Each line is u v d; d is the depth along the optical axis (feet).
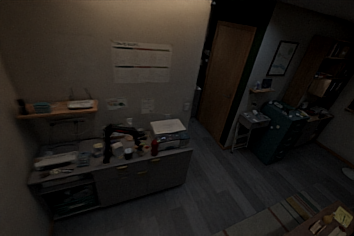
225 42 9.275
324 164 10.670
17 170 4.246
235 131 9.933
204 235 6.289
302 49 8.426
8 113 4.166
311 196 8.418
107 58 5.092
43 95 4.942
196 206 7.232
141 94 6.224
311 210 7.723
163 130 6.418
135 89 6.020
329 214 5.037
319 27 8.043
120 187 6.178
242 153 10.571
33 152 5.243
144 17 4.879
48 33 4.216
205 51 11.031
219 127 10.717
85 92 5.381
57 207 5.807
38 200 5.149
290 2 6.153
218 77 10.229
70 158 5.218
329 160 11.084
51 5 3.952
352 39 9.769
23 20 3.893
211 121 11.491
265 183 8.770
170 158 6.376
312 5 5.922
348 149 10.847
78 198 6.189
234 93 9.019
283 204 7.821
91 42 4.698
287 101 9.865
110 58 5.126
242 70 8.307
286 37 7.535
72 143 6.033
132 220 6.412
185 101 7.241
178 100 7.062
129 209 6.750
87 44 4.685
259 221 6.992
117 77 5.527
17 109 4.615
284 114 8.590
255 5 7.203
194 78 6.771
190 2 5.145
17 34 3.985
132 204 6.940
